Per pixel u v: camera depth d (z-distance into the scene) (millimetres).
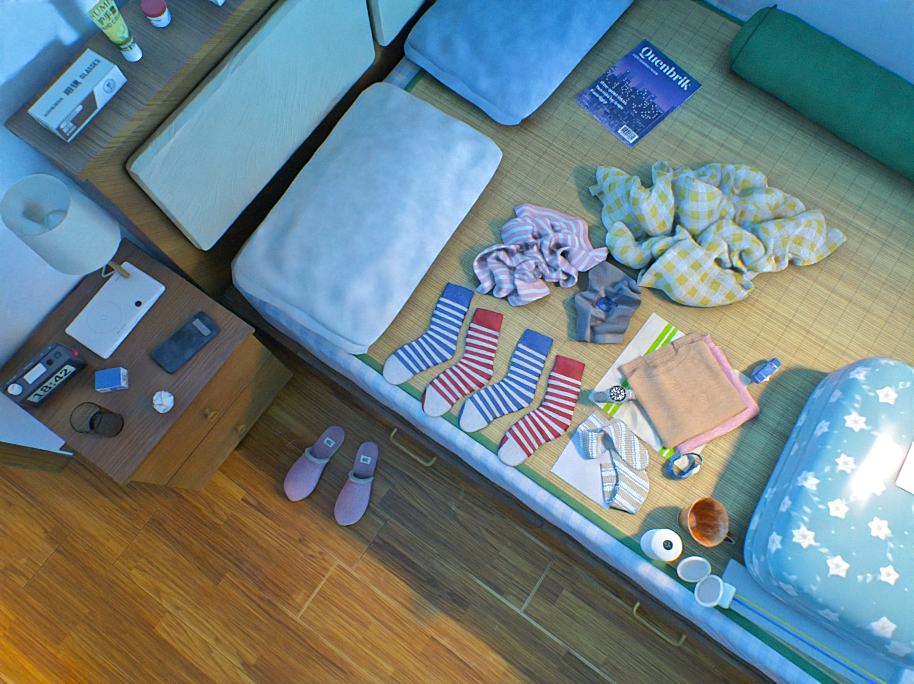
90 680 1827
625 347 1554
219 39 1248
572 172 1684
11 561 1914
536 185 1674
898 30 1691
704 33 1798
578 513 1454
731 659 1575
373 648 1844
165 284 1580
